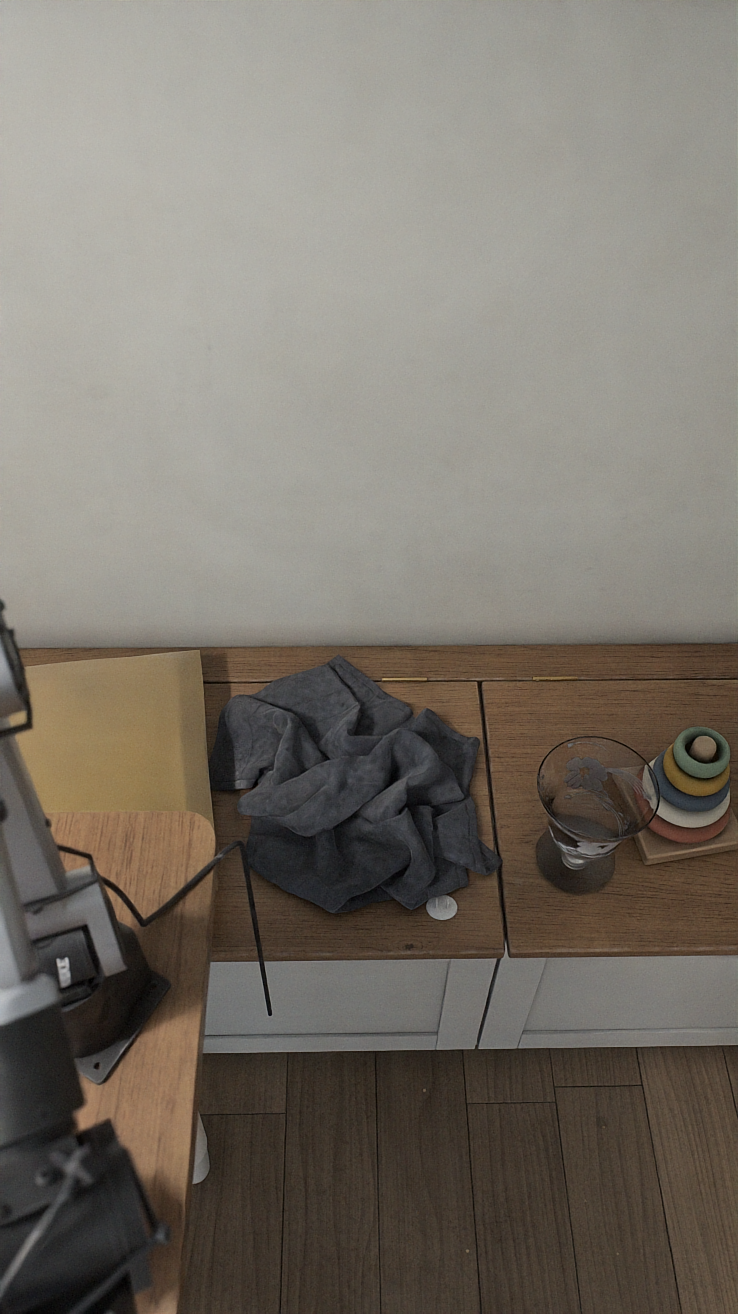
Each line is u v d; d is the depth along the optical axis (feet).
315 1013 4.589
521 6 2.804
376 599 4.580
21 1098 1.446
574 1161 4.836
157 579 4.457
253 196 3.188
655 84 2.962
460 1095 5.011
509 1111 4.968
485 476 4.055
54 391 3.716
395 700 4.575
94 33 2.834
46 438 3.874
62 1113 1.475
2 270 3.358
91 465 3.976
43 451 3.920
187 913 2.885
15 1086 1.447
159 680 4.273
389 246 3.321
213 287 3.418
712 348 3.633
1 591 4.495
